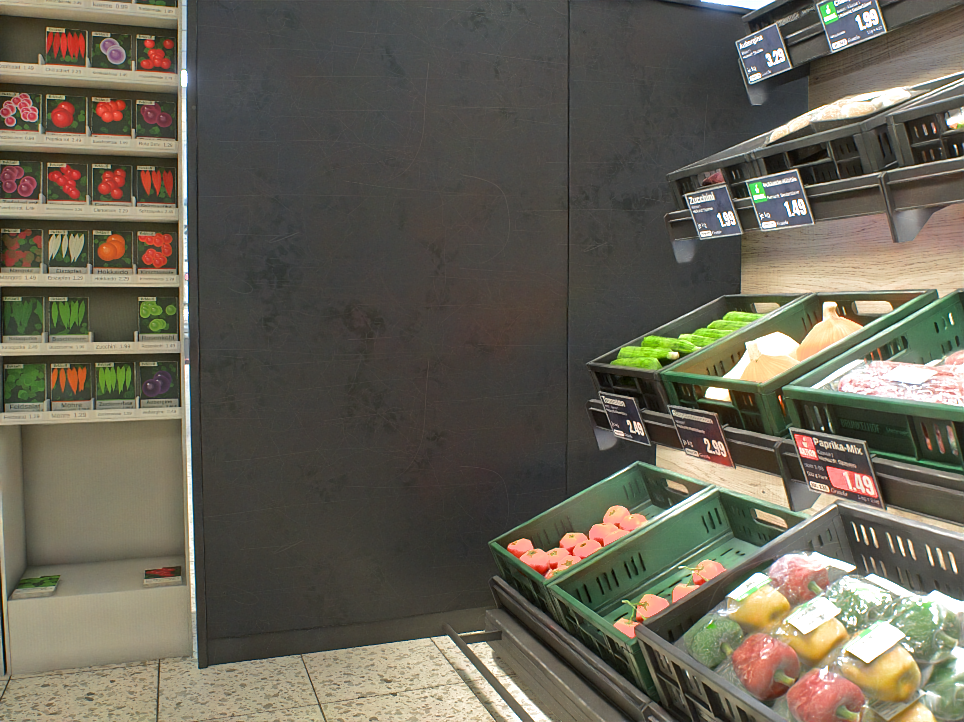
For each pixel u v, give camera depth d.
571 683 1.466
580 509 1.867
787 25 1.853
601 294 2.058
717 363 1.608
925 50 1.726
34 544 1.949
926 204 1.281
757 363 1.413
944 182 1.235
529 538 1.828
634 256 2.084
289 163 1.782
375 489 1.888
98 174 1.770
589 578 1.537
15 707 1.569
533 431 2.015
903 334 1.323
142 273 1.805
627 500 1.908
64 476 1.965
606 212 2.050
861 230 1.655
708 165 1.753
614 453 2.095
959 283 1.442
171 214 1.774
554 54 1.980
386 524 1.901
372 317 1.864
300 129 1.786
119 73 1.721
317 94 1.794
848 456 1.133
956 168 1.211
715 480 1.749
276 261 1.785
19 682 1.678
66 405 1.770
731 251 2.183
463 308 1.936
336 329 1.837
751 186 1.617
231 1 1.721
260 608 1.812
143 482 2.029
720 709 1.051
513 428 1.996
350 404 1.857
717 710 1.057
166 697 1.632
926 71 1.726
